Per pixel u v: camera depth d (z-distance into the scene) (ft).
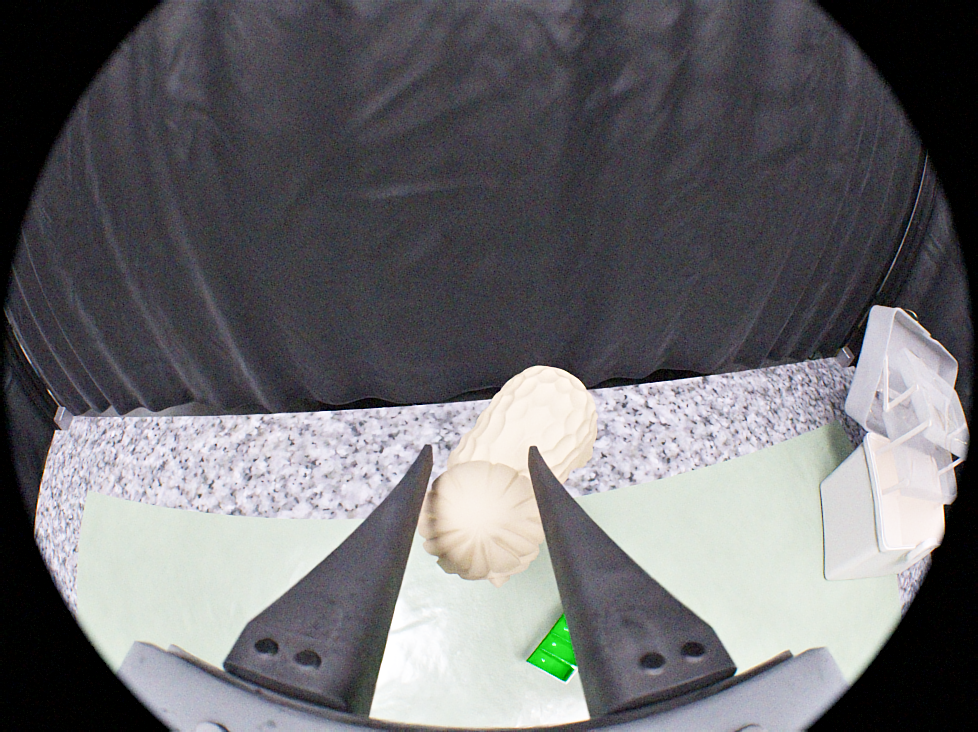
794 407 1.765
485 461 0.513
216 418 1.531
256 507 1.270
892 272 1.459
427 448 0.482
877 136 0.810
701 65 0.772
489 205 1.117
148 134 0.633
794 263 1.434
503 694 0.883
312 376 1.522
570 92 0.841
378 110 0.806
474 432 0.576
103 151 0.565
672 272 1.383
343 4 0.557
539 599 1.135
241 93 0.674
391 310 1.298
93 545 0.868
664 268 1.372
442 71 0.775
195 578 0.990
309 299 1.239
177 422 1.478
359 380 1.603
